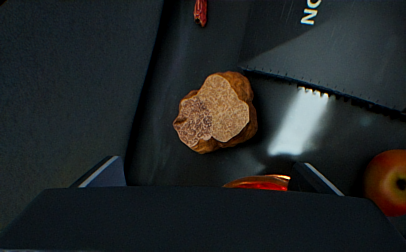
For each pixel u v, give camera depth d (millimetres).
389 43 151
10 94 137
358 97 174
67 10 139
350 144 202
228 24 194
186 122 196
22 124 152
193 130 198
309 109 203
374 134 190
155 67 238
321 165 222
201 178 277
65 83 164
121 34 180
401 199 157
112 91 210
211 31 202
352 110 189
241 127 183
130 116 256
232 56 206
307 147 220
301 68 181
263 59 189
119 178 106
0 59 124
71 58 157
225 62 211
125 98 231
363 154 201
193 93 186
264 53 186
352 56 163
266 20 173
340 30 158
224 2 187
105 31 167
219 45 205
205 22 196
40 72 144
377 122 185
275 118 219
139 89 241
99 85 192
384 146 190
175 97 246
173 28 212
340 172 217
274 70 190
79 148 216
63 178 217
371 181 171
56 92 161
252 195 51
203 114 188
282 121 218
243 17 187
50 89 156
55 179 208
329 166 219
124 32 181
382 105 169
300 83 196
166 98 250
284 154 231
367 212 51
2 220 176
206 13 193
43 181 196
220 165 262
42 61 142
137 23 186
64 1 135
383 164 160
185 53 220
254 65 194
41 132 169
